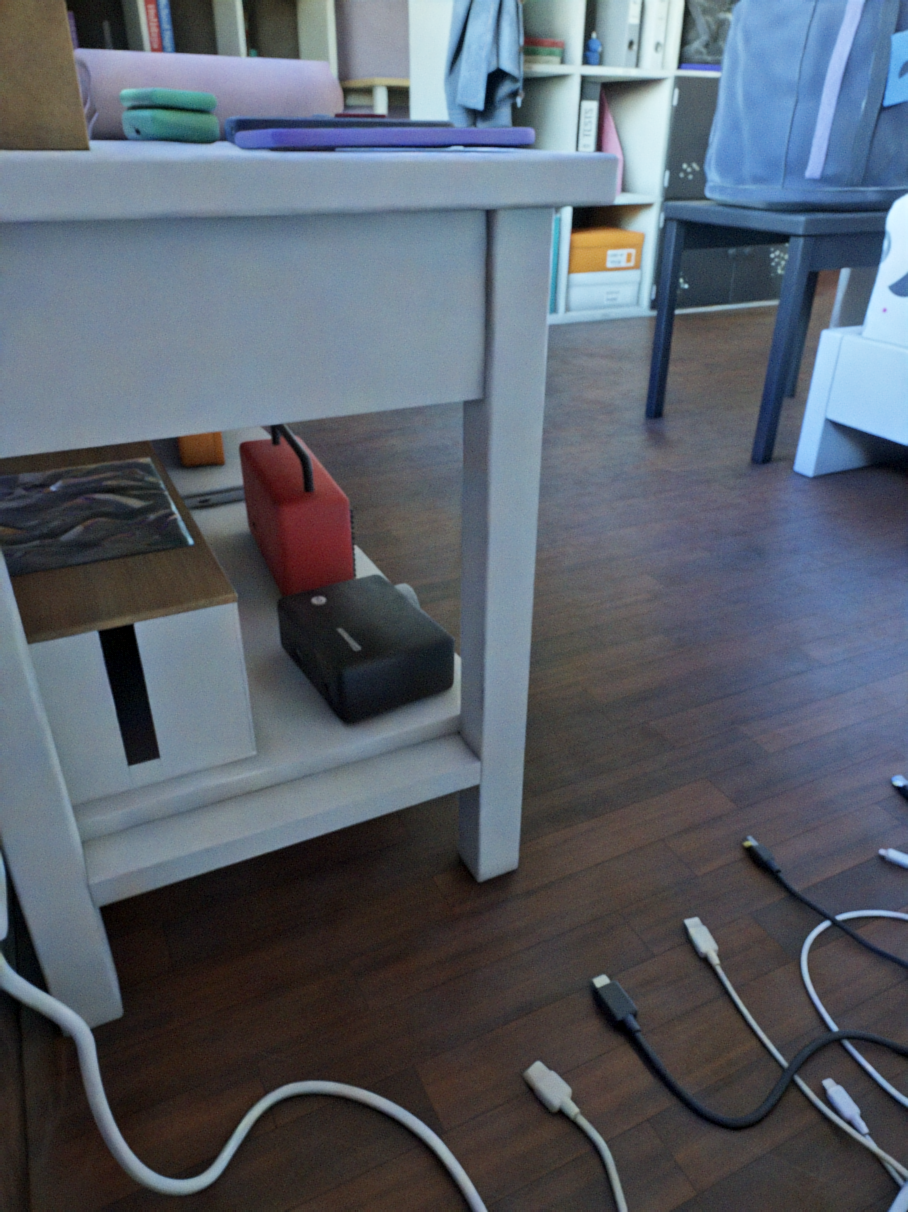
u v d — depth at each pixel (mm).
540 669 1030
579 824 799
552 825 797
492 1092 575
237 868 747
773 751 897
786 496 1533
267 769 633
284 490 821
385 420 1914
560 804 822
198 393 462
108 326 428
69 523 680
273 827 606
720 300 3148
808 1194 522
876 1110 568
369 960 666
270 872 743
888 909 715
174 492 740
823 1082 580
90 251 411
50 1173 529
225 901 715
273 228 442
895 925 701
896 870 753
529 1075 577
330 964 662
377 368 500
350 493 1525
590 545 1342
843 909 715
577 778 856
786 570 1271
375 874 743
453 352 517
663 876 744
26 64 368
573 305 2948
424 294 494
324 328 477
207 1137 548
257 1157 538
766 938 688
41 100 376
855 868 755
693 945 681
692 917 705
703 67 2760
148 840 593
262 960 665
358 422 1898
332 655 668
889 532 1397
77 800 595
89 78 652
